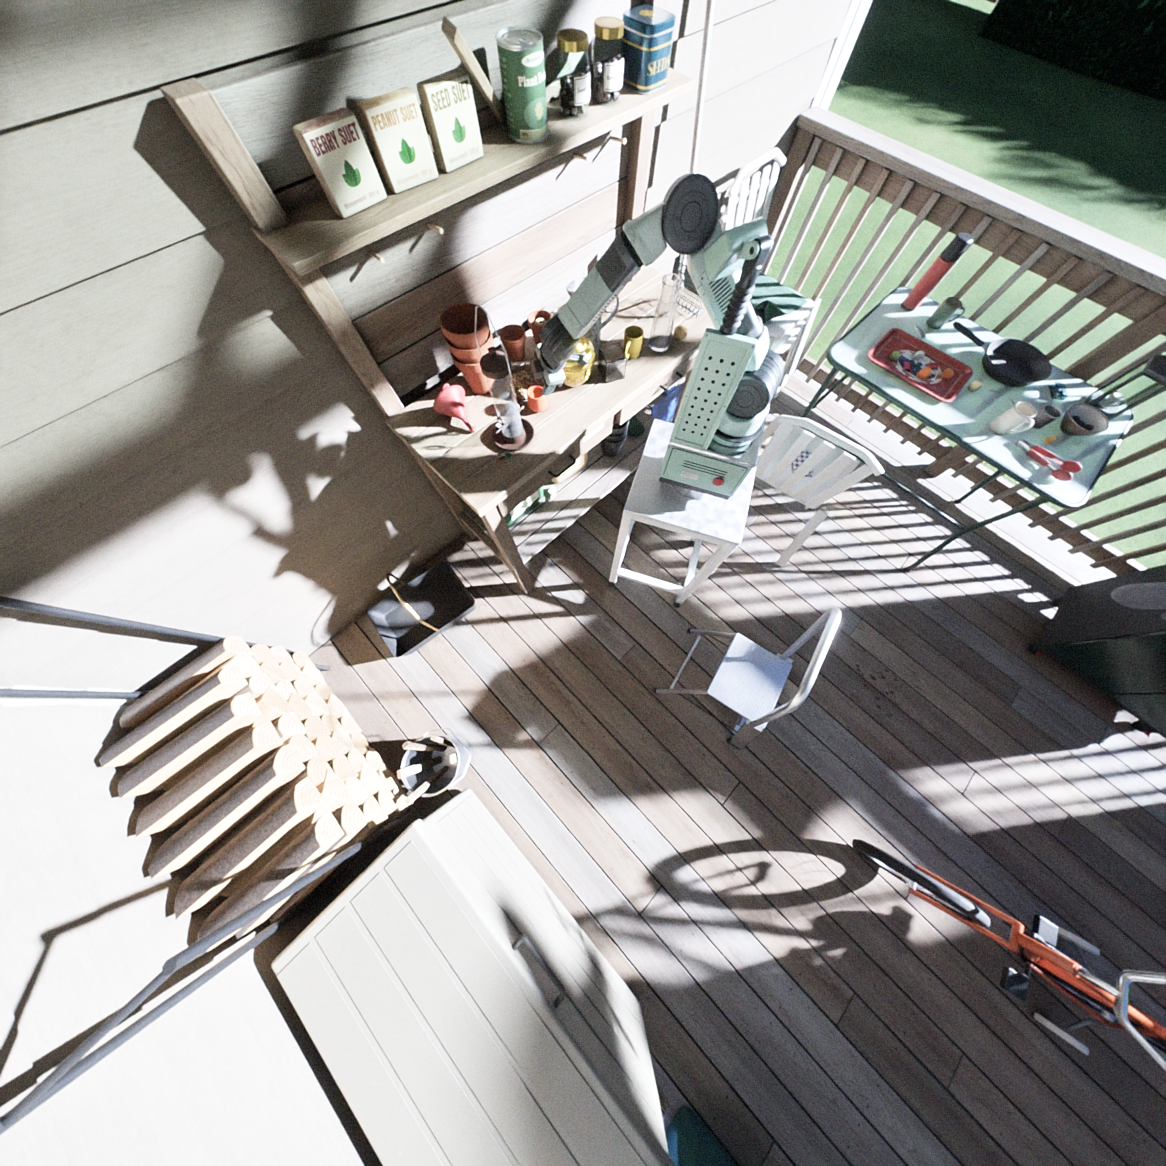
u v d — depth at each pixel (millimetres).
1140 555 1786
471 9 710
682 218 604
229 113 594
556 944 1168
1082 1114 1275
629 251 651
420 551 1823
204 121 562
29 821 822
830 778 1621
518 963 949
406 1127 836
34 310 609
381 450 1268
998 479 2011
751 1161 1214
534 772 1596
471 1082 864
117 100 541
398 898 983
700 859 1503
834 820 1565
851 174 1637
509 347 1161
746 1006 1348
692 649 1709
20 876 755
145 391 765
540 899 1304
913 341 1561
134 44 518
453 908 977
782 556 1913
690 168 1261
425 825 1096
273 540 1204
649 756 1631
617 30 798
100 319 661
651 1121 916
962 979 1393
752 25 1169
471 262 1022
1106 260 1310
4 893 724
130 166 581
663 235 636
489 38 747
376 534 1524
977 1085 1293
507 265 1101
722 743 1658
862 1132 1245
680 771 1614
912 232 1608
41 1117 585
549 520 1720
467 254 1000
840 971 1391
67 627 953
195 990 783
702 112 1257
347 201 692
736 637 1391
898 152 1501
